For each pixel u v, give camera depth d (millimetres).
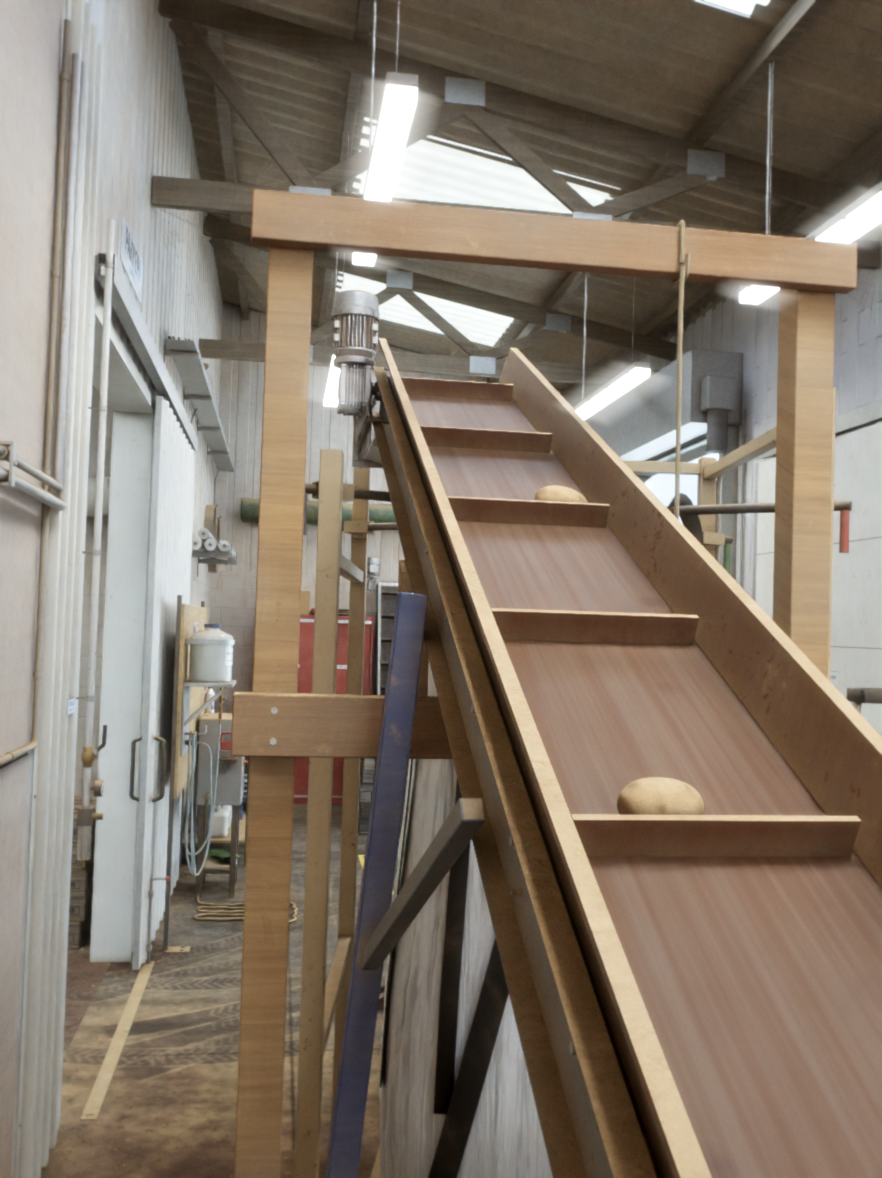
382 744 1812
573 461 2387
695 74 5598
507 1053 2760
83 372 3757
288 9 5752
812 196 6060
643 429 8831
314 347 8816
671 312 8607
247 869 2119
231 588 11434
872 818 1151
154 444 5696
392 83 3320
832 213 6105
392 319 10851
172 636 6593
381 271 8921
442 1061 2764
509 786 1198
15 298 2870
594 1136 895
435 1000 2796
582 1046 863
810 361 2329
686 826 1119
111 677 5809
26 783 3205
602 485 2177
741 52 5298
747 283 2293
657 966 978
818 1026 928
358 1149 1800
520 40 5565
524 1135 2755
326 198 2137
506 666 1272
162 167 5938
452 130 6708
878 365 6089
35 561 3215
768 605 7037
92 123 3680
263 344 8754
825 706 1280
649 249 2235
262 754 2061
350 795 3760
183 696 6088
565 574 1845
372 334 3183
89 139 3666
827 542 2323
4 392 2794
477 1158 2757
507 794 1184
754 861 1138
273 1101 2113
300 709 2075
